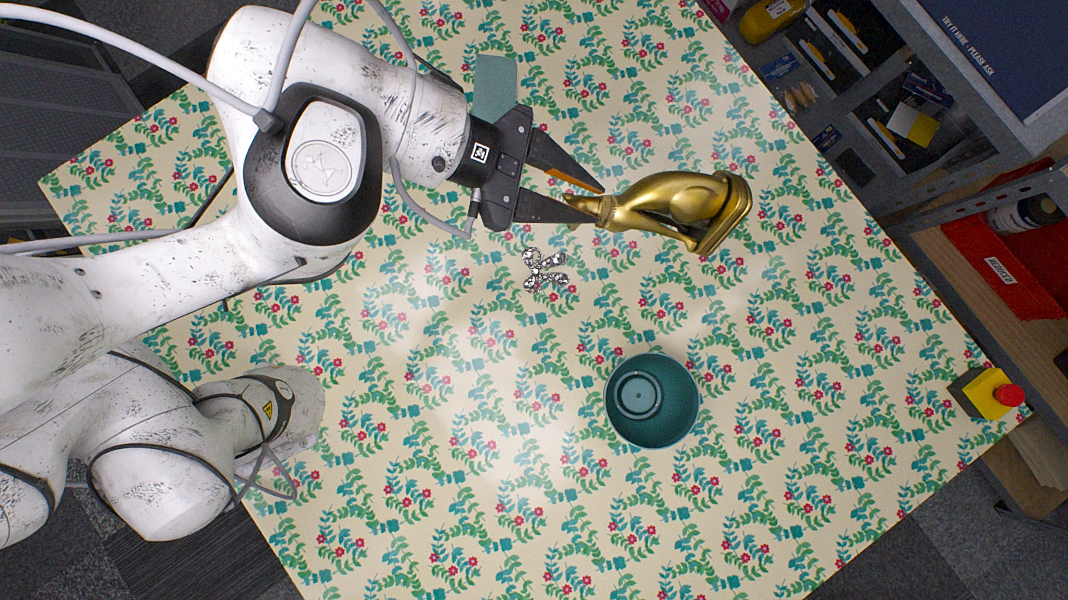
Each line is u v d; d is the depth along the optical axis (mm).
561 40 956
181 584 1705
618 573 850
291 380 822
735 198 491
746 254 912
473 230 914
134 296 338
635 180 926
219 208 917
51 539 1719
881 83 1491
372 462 868
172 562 1712
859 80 1449
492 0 964
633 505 862
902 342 895
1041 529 1737
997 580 1718
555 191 923
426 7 962
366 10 961
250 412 665
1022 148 974
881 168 1462
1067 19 994
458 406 879
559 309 899
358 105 334
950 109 1334
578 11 962
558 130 936
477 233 914
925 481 869
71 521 1726
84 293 308
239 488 862
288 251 341
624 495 864
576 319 897
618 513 861
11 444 405
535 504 862
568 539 856
